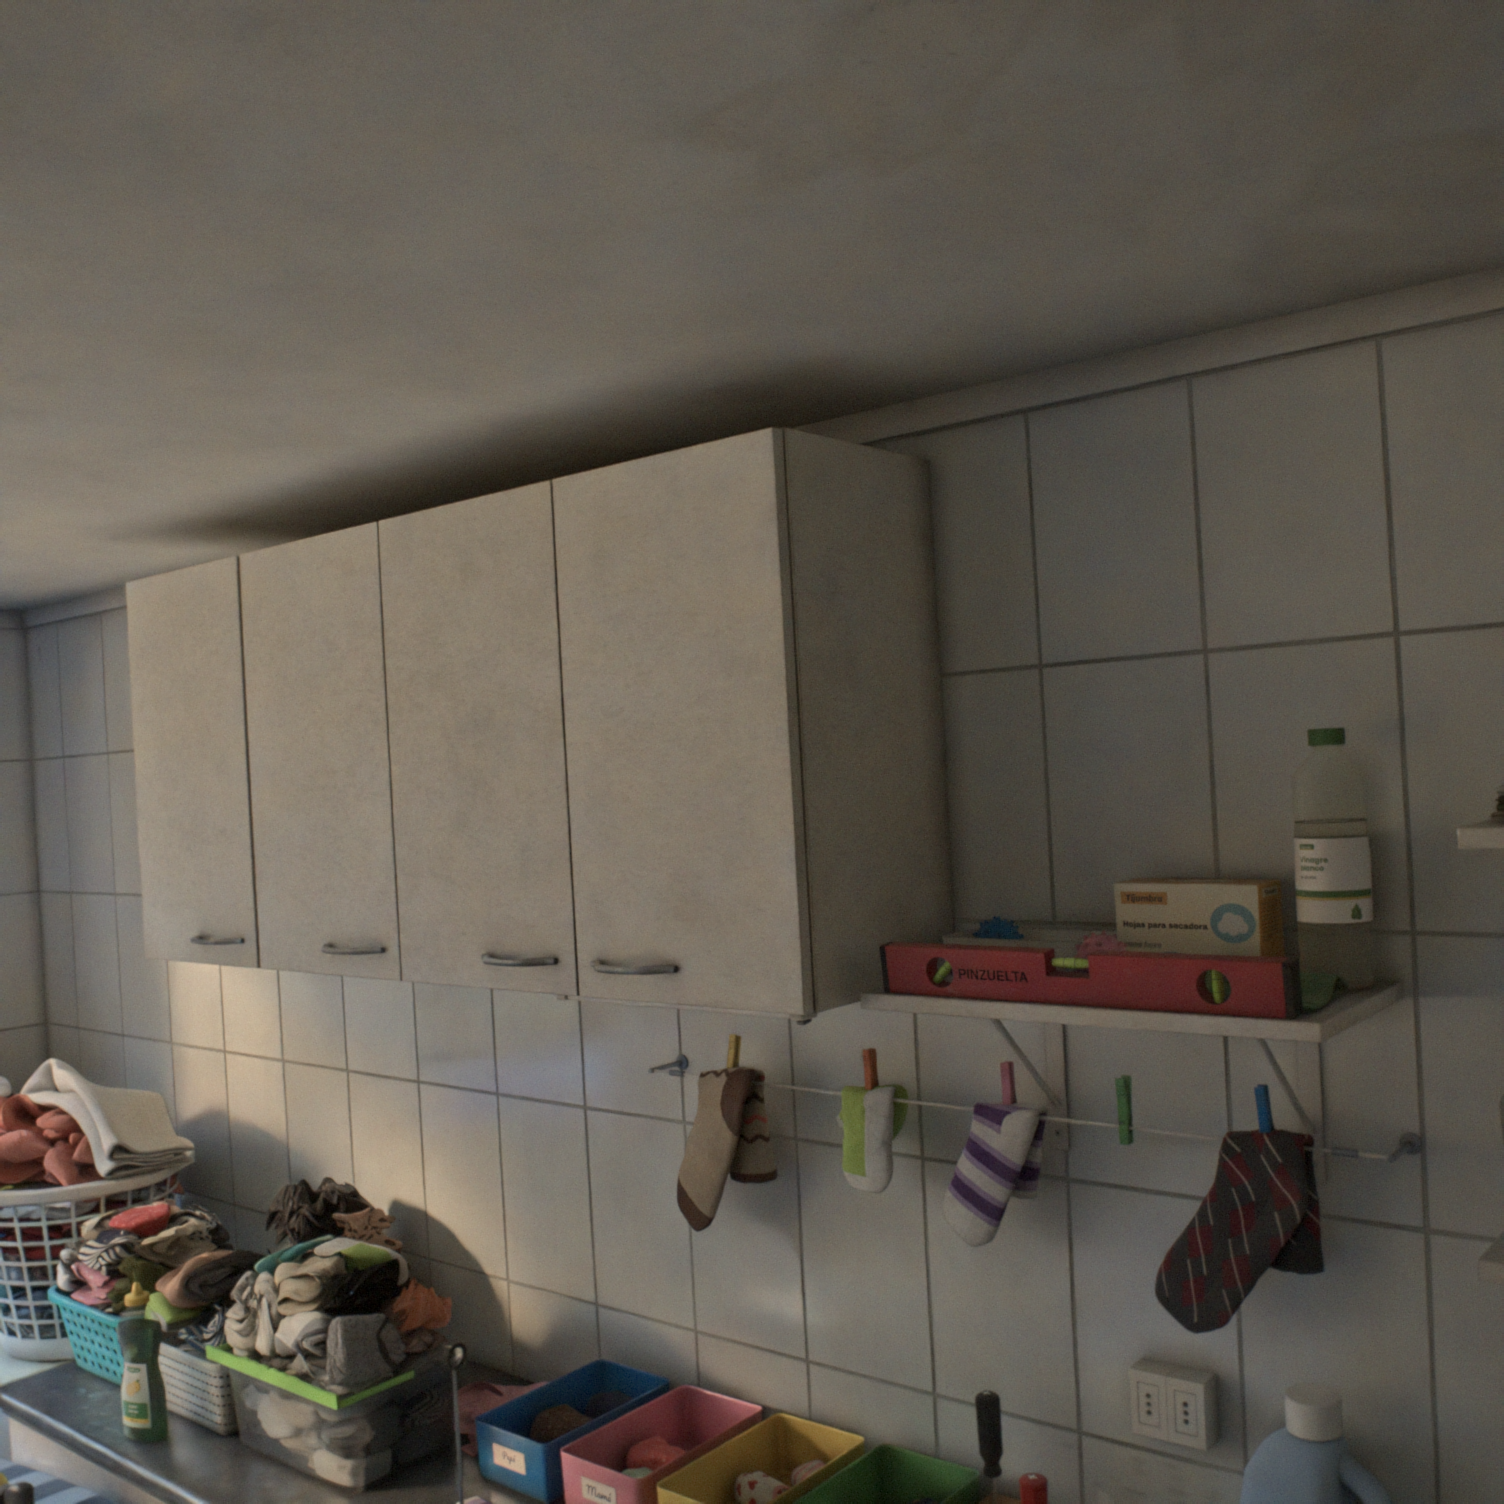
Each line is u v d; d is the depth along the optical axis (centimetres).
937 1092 186.5
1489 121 106.7
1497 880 144.4
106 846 319.0
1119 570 168.8
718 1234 210.5
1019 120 103.2
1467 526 145.2
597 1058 224.8
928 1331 188.3
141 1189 274.9
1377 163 113.9
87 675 322.1
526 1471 197.4
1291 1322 158.6
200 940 230.2
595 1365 222.2
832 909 164.7
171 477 204.9
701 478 167.1
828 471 167.8
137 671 247.6
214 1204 295.9
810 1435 197.8
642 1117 219.4
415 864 201.7
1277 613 157.5
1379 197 121.3
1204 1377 163.3
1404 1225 151.0
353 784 210.1
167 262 121.6
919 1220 188.7
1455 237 132.2
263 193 108.6
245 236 116.9
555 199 113.2
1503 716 143.6
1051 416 173.6
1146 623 166.9
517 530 186.8
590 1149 226.5
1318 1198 151.3
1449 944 147.4
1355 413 151.7
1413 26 91.6
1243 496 159.4
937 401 182.0
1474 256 137.8
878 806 172.4
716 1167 198.4
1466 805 146.1
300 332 142.8
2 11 80.8
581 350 154.6
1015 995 151.5
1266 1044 146.4
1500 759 143.9
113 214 110.7
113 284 126.0
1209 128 106.0
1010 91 98.5
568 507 180.8
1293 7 88.6
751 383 171.9
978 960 153.7
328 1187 255.8
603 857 178.8
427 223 116.6
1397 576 149.6
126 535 248.4
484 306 138.2
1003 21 88.8
